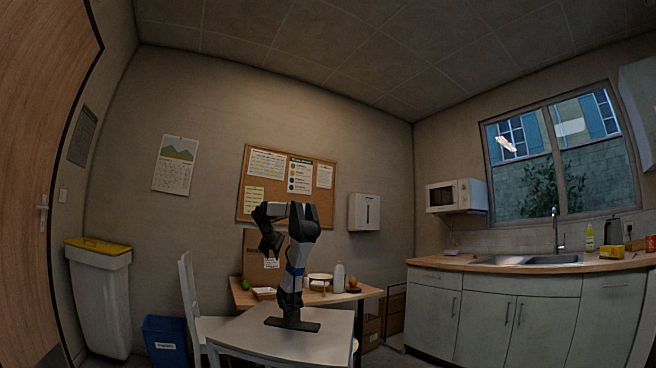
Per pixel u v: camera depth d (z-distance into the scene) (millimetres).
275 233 956
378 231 2186
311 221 728
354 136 2223
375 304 2014
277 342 535
